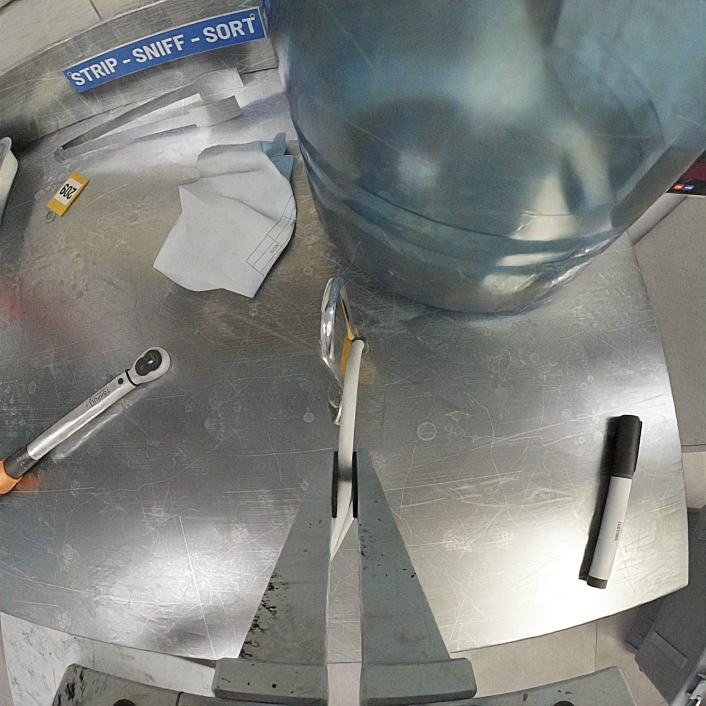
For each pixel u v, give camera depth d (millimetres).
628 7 300
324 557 124
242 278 310
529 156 341
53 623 257
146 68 356
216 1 296
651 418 274
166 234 343
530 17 330
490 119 355
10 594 264
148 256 339
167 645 253
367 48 378
